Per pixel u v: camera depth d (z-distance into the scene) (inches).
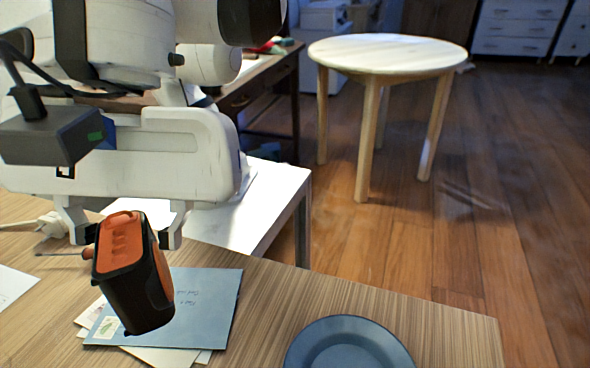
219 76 22.88
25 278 17.01
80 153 7.66
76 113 7.81
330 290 16.04
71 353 13.69
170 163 10.13
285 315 14.97
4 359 13.56
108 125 9.24
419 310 14.99
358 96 127.27
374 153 90.32
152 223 28.74
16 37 9.25
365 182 69.22
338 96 127.73
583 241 61.10
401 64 56.12
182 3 11.83
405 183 78.14
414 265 57.41
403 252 60.01
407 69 53.58
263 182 33.63
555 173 80.07
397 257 59.05
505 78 141.92
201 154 10.04
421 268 56.81
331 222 67.33
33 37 9.17
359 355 13.16
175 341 13.83
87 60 8.79
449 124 104.66
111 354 13.61
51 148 7.13
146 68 9.48
